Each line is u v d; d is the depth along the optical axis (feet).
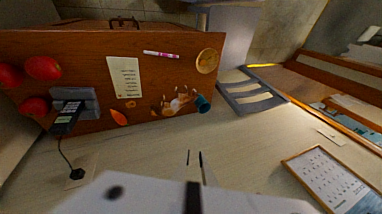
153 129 2.000
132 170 1.474
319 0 4.569
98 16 2.821
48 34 1.018
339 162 1.646
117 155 1.610
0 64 0.954
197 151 1.734
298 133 2.132
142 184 0.170
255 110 2.192
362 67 4.126
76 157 1.550
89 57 1.225
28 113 1.185
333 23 5.616
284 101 2.403
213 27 2.508
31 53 1.054
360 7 5.548
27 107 1.144
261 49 5.142
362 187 1.408
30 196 1.200
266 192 1.375
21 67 1.088
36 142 1.674
